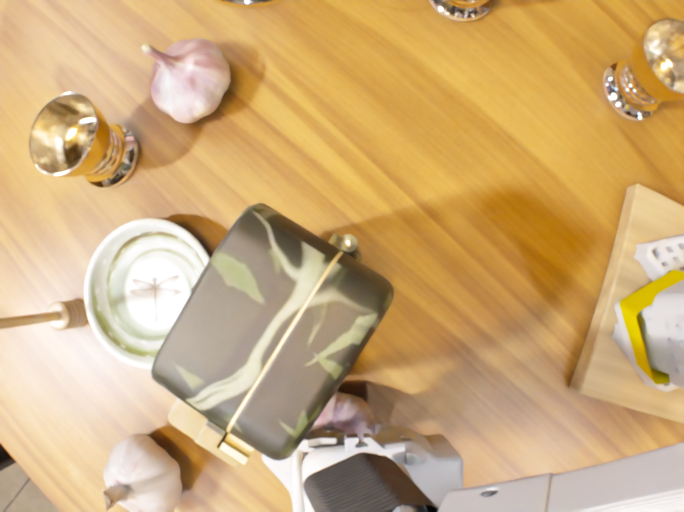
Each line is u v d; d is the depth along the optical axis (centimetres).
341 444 18.3
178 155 29.9
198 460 29.3
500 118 29.2
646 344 21.4
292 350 14.2
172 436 29.4
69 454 29.7
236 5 29.7
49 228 30.1
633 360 23.3
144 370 29.6
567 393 28.5
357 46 29.6
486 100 29.2
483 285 28.9
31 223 30.2
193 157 29.8
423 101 29.4
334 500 11.9
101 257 27.8
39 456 29.8
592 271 28.7
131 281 28.9
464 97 29.3
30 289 30.1
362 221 29.3
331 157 29.5
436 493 17.0
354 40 29.7
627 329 23.0
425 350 29.0
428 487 17.1
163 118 30.0
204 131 29.9
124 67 30.3
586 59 29.0
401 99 29.4
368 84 29.5
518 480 10.0
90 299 27.6
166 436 29.4
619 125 28.8
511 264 28.9
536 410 28.6
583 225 28.8
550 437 28.5
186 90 26.1
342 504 11.6
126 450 26.0
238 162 29.7
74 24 30.6
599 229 28.7
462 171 29.2
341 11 29.7
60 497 29.6
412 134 29.3
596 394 26.8
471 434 28.7
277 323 14.3
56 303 27.3
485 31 29.3
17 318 22.8
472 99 29.3
